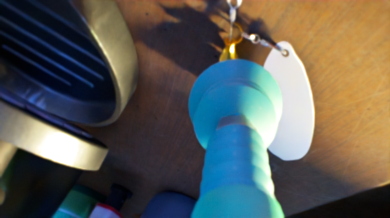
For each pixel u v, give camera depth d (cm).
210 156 7.1
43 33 14.5
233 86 8.2
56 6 12.5
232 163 5.9
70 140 15.2
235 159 6.3
